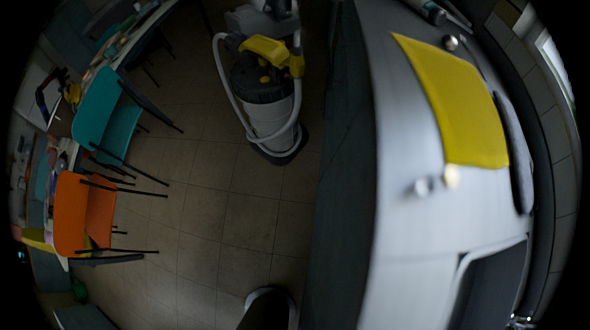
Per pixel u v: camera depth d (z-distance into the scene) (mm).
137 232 1003
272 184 1093
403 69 221
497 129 192
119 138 711
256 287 922
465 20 321
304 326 521
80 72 889
